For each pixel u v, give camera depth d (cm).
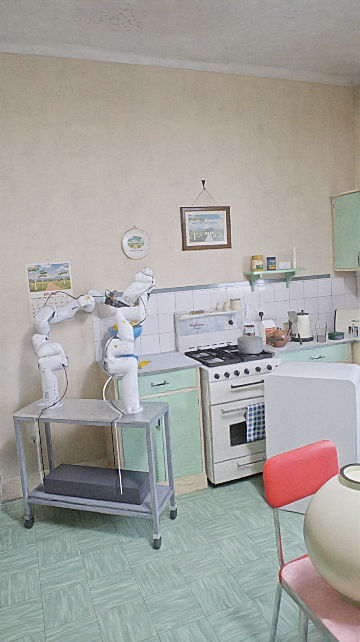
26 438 307.0
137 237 321.1
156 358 316.2
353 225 356.9
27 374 303.1
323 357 325.1
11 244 291.4
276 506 158.6
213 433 290.6
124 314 249.5
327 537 97.8
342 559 94.5
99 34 276.9
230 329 347.4
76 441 320.0
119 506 248.0
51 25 262.5
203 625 188.4
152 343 333.0
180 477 297.3
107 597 208.2
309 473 164.9
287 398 258.3
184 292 338.4
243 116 342.9
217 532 253.4
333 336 339.1
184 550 239.3
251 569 221.0
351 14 271.1
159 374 283.7
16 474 306.9
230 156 342.2
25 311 298.7
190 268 339.2
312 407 252.1
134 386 246.8
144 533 256.9
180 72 321.3
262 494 291.0
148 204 322.4
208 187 338.0
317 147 370.1
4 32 266.3
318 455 167.3
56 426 313.8
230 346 341.4
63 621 195.2
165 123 321.0
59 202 299.8
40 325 275.9
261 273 342.7
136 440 282.6
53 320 288.8
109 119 306.4
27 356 302.0
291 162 362.4
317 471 166.7
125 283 321.9
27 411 261.5
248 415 291.1
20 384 302.1
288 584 110.5
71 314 292.6
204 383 293.6
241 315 350.1
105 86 303.2
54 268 302.1
